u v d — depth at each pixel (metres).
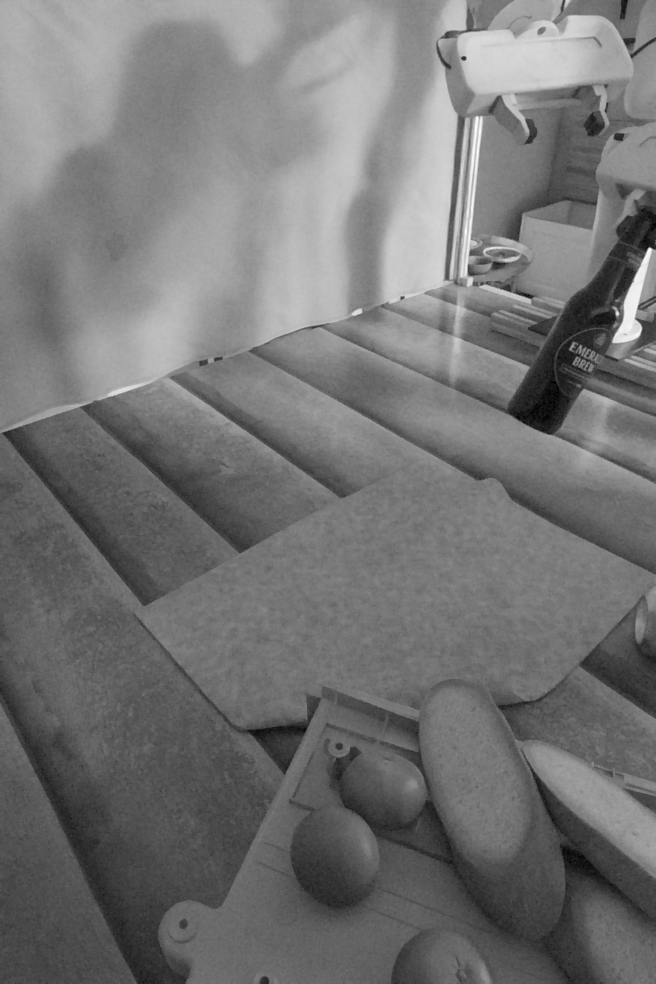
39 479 0.907
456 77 0.675
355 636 0.660
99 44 0.872
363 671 0.624
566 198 3.629
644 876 0.348
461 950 0.331
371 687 0.602
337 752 0.440
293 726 0.584
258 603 0.705
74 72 0.866
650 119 1.022
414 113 1.242
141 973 0.440
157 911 0.470
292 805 0.437
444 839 0.417
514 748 0.414
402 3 1.129
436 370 1.148
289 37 1.032
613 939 0.347
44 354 1.019
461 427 0.993
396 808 0.385
